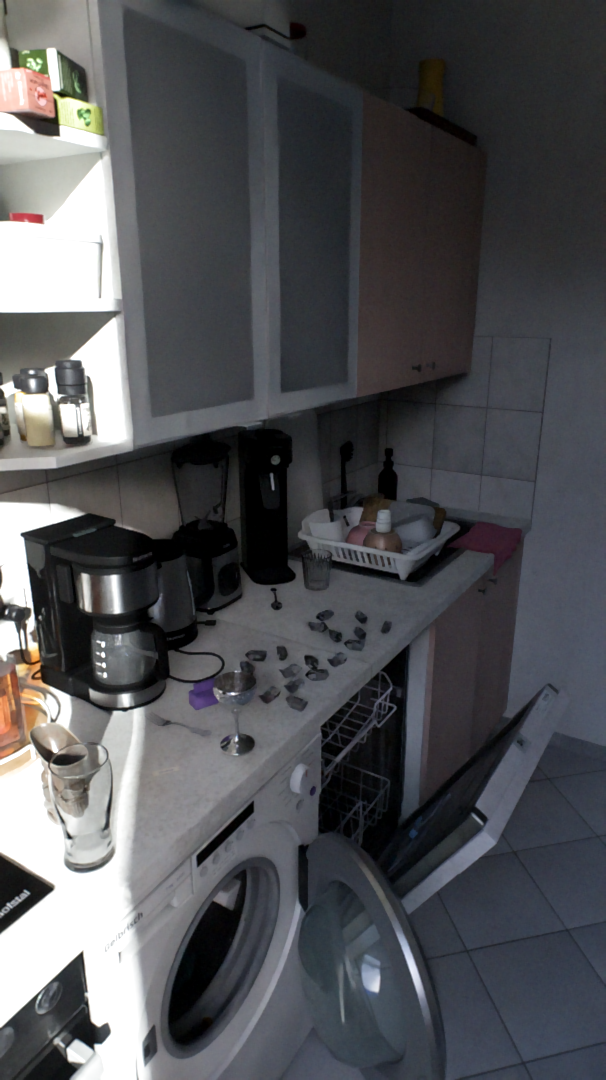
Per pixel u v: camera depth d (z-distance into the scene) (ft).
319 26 6.713
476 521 8.384
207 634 5.566
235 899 5.135
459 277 7.570
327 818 7.196
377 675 6.735
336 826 7.088
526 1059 5.393
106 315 3.806
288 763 4.393
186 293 4.122
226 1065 4.428
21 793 3.778
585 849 7.434
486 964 6.150
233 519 6.858
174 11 3.700
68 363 3.631
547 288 7.694
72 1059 3.125
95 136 3.419
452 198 7.063
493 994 5.888
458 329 7.802
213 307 4.340
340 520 7.186
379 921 3.800
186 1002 4.795
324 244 5.262
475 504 8.789
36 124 3.151
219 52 4.021
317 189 5.065
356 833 6.387
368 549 6.560
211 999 4.600
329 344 5.564
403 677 6.583
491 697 8.556
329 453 8.218
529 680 9.080
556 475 8.189
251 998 4.653
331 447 8.233
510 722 6.002
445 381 8.560
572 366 7.776
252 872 4.787
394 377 6.647
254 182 4.468
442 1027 3.566
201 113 3.982
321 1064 5.350
